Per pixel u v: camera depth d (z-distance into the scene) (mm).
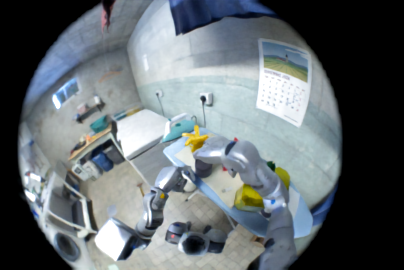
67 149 1155
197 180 392
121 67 1295
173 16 154
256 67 242
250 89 336
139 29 534
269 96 268
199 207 1003
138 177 1476
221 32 222
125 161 1820
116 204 1101
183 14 129
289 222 51
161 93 1010
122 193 1254
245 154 137
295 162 249
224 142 208
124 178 1485
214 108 597
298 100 149
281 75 164
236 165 150
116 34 523
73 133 1187
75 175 1363
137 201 1146
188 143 558
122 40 772
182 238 289
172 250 623
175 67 633
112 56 1033
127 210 1035
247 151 138
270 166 297
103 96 1377
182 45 442
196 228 808
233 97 441
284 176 214
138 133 859
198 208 995
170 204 1085
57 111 720
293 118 205
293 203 159
